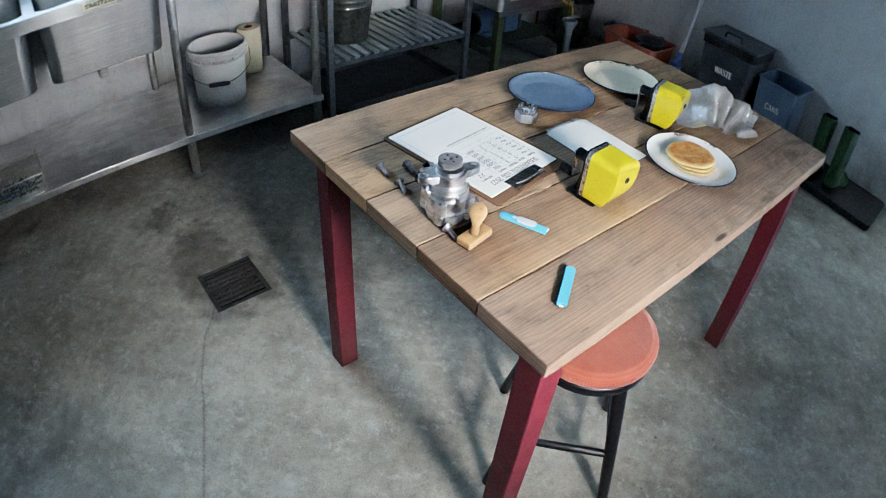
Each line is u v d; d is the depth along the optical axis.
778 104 2.735
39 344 1.706
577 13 3.580
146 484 1.404
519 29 3.512
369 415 1.641
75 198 2.300
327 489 1.460
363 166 1.191
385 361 1.788
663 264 1.022
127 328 1.801
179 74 2.110
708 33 2.852
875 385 1.759
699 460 1.560
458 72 3.326
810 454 1.558
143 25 1.911
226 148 2.619
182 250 2.096
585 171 1.101
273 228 2.216
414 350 1.826
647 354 1.222
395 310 1.945
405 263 2.114
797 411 1.684
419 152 1.230
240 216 2.259
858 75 2.536
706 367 1.821
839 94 2.674
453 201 1.035
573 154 1.274
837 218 2.533
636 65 1.699
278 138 2.697
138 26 1.900
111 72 2.465
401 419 1.638
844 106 2.676
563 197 1.152
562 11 3.605
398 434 1.601
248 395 1.658
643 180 1.219
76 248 2.067
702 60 2.972
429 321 1.918
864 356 1.864
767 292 2.104
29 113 2.281
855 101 2.609
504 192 1.146
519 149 1.263
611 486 1.501
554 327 0.899
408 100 1.413
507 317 0.909
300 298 1.959
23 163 2.130
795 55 2.806
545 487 1.497
